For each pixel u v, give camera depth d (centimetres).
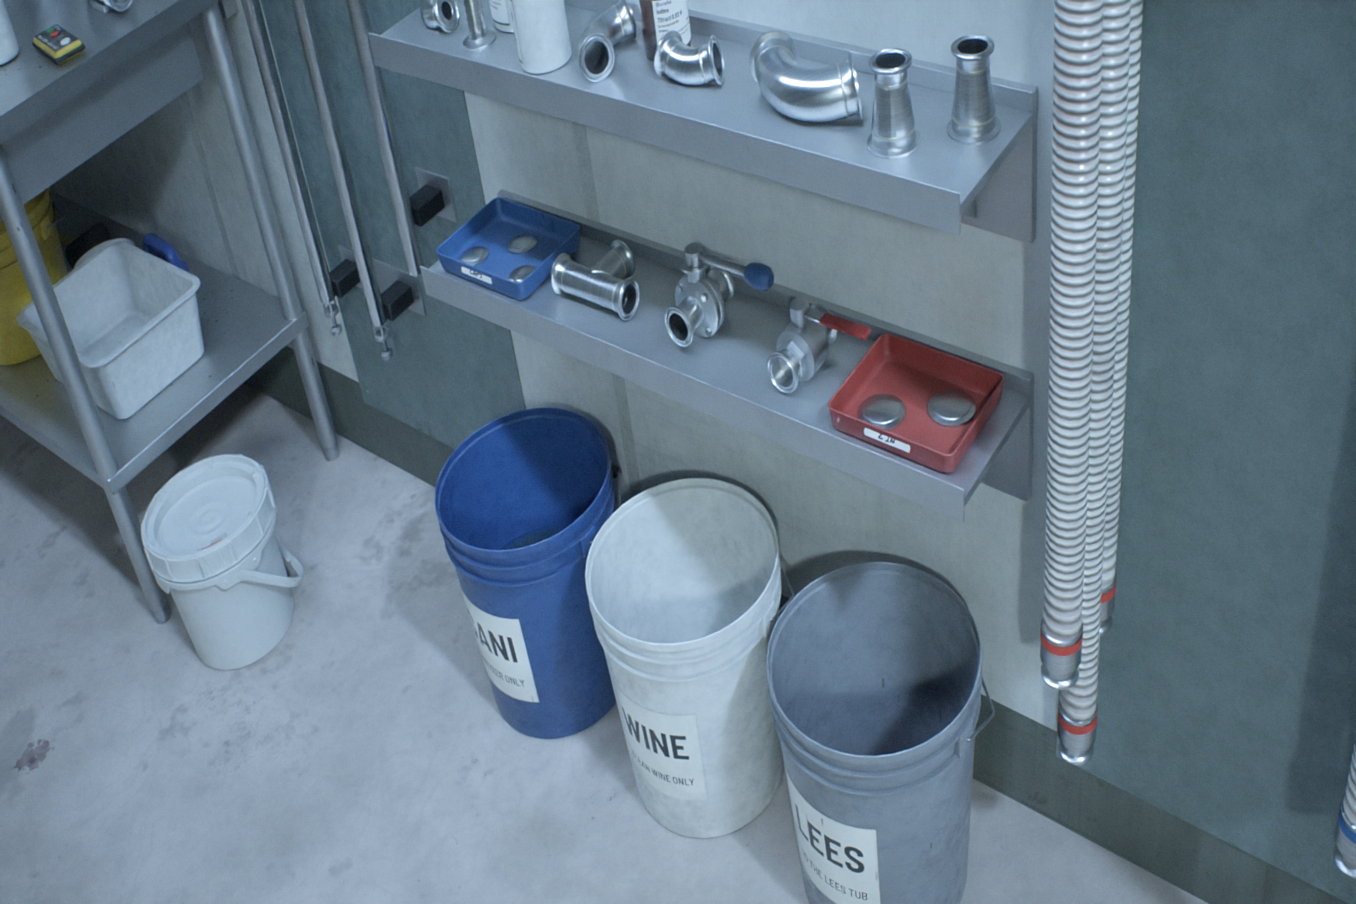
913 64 164.9
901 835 186.4
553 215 219.8
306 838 232.7
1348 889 178.9
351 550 282.7
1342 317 144.5
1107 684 191.2
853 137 159.3
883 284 185.5
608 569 218.5
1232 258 150.0
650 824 223.8
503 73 184.6
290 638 267.4
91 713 261.5
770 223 194.1
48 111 230.1
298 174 254.3
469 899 219.1
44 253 287.7
